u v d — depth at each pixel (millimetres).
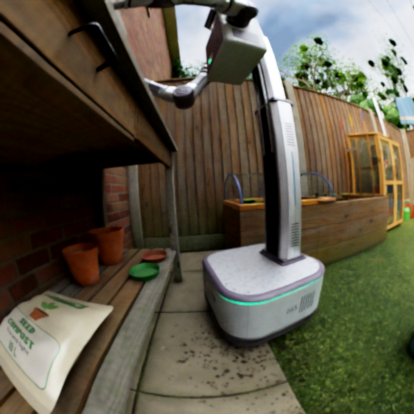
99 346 224
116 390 109
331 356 277
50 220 517
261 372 314
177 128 1507
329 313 507
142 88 328
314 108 1610
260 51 476
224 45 455
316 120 1615
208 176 1551
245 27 439
